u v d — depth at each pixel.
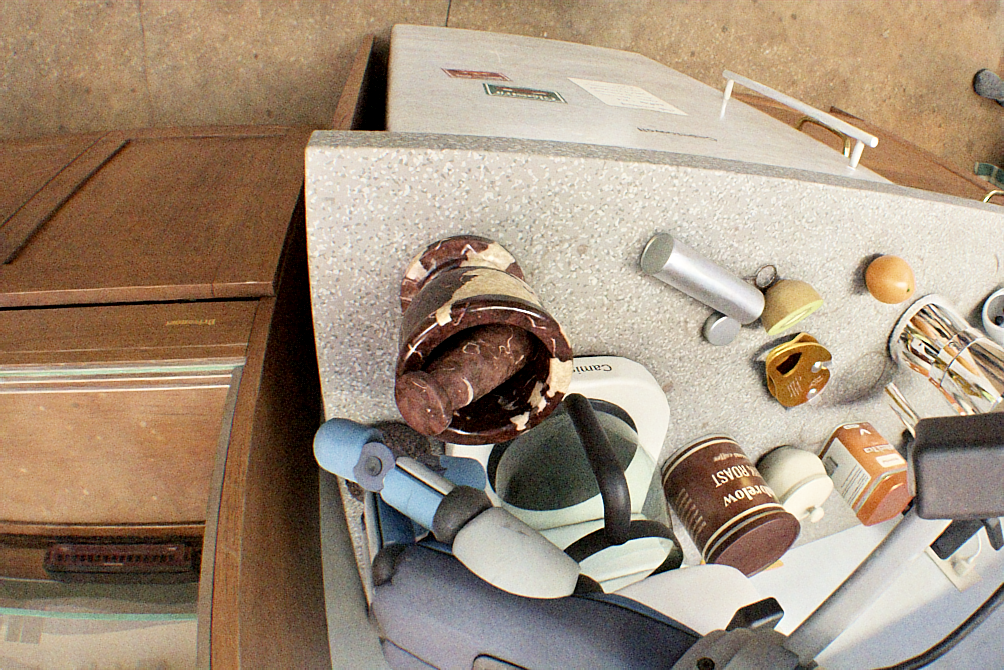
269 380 0.459
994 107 1.883
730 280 0.455
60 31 0.613
